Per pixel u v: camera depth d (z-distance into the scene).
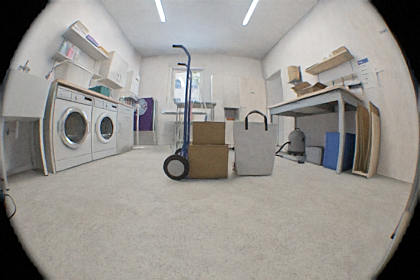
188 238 0.367
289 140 2.070
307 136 2.071
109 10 1.098
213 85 3.235
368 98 0.725
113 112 1.698
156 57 3.423
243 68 3.688
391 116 0.368
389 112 0.389
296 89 1.532
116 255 0.220
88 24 0.864
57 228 0.179
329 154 1.086
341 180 0.706
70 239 0.179
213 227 0.435
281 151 2.606
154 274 0.197
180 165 0.925
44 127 0.547
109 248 0.236
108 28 1.410
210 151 0.985
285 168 1.253
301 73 2.010
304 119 2.136
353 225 0.236
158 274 0.200
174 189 0.784
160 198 0.648
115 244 0.263
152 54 3.330
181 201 0.637
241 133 1.088
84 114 1.020
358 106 0.700
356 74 0.815
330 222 0.325
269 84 3.595
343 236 0.217
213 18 1.983
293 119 2.490
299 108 1.544
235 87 3.286
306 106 1.343
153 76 3.477
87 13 0.679
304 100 1.354
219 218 0.496
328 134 1.105
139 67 3.389
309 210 0.460
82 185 0.596
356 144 0.747
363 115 0.694
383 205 0.197
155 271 0.208
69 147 0.843
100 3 0.775
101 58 1.479
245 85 3.537
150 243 0.315
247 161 1.070
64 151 0.763
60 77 0.619
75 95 0.850
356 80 0.822
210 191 0.777
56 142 0.653
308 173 1.015
